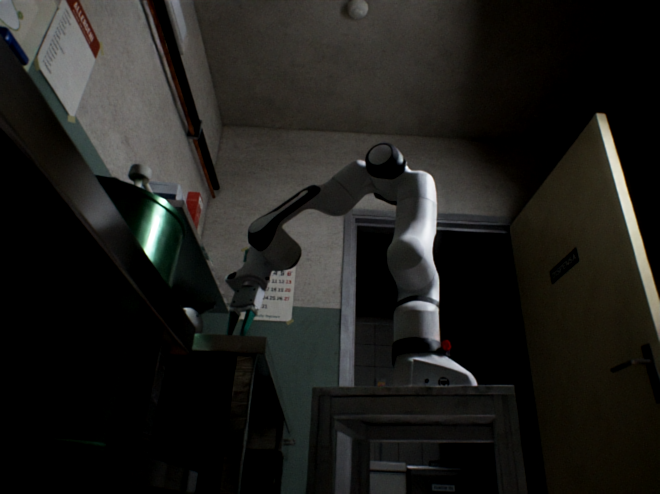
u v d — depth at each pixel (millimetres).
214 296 2289
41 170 304
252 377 1088
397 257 1166
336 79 2860
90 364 740
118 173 1710
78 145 1430
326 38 2616
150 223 887
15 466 626
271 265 1473
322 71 2813
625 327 1798
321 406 984
